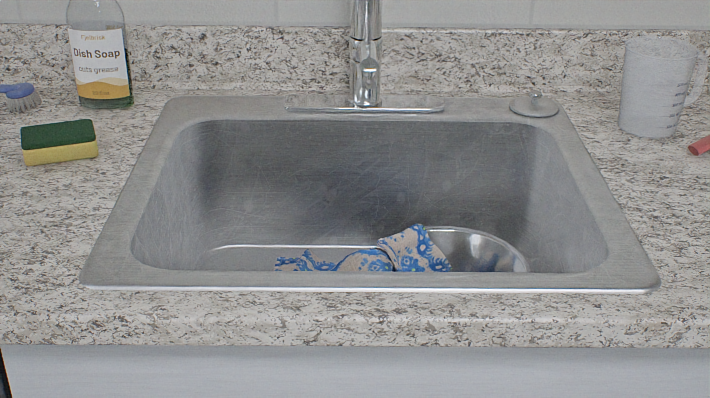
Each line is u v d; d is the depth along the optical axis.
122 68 1.250
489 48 1.335
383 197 1.313
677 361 0.899
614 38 1.328
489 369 0.903
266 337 0.837
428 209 1.322
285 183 1.301
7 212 1.001
